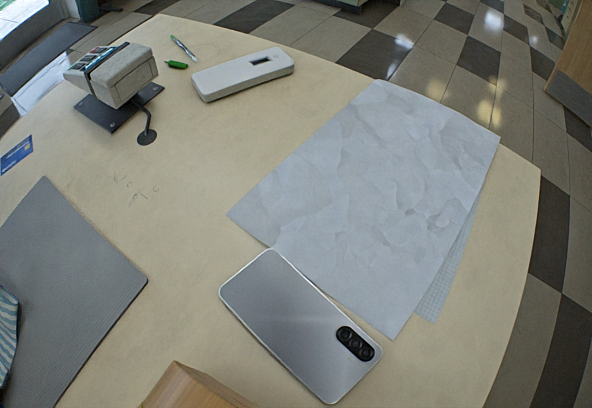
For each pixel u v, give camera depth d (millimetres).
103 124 470
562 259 1138
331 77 537
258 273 345
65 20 2404
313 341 307
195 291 339
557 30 2826
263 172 425
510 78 1883
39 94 1714
